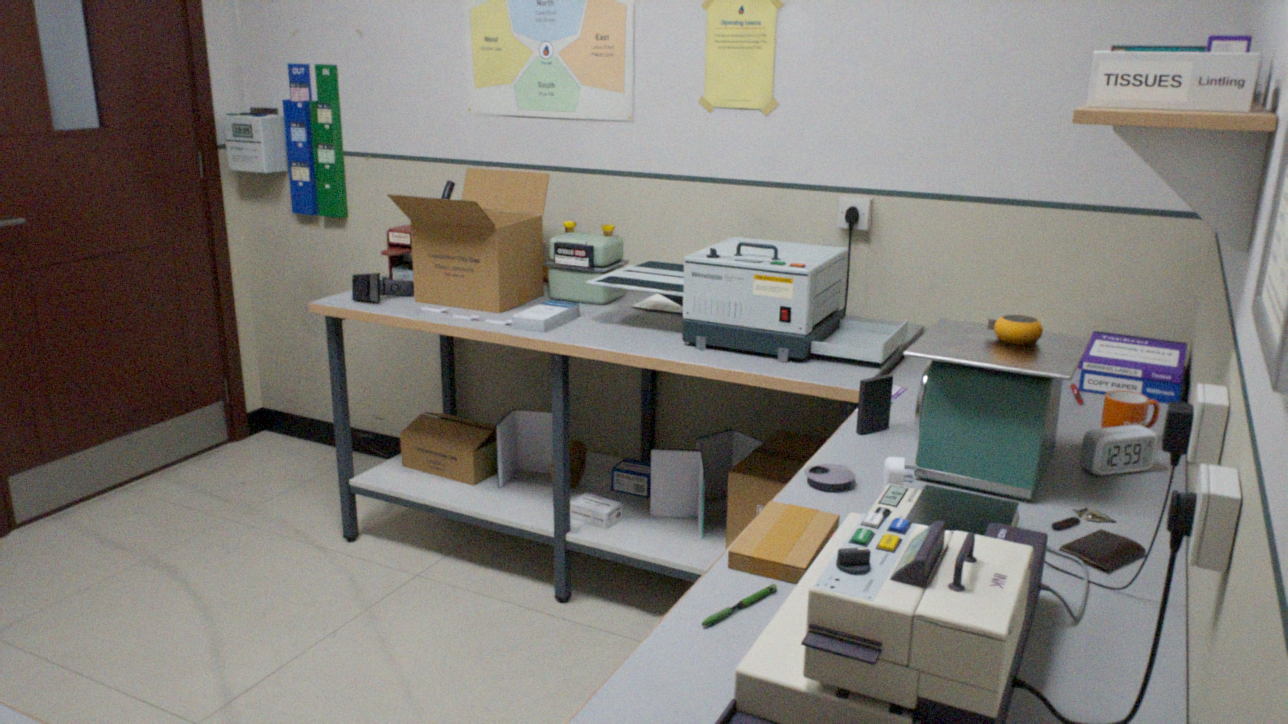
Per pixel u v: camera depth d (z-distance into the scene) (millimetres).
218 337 3935
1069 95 2530
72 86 5965
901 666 1064
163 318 3695
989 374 1788
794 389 2364
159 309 3675
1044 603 1449
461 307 2959
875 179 2802
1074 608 1437
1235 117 1297
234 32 3733
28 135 3169
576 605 2913
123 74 3424
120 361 3564
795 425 3105
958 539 1194
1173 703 1229
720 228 3051
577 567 3127
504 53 3231
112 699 2470
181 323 3774
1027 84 2567
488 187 3136
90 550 3193
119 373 3567
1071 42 2498
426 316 2868
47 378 3334
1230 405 1313
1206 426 1319
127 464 3653
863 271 2885
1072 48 2500
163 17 3527
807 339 2464
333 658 2647
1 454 3238
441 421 3292
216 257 3855
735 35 2874
